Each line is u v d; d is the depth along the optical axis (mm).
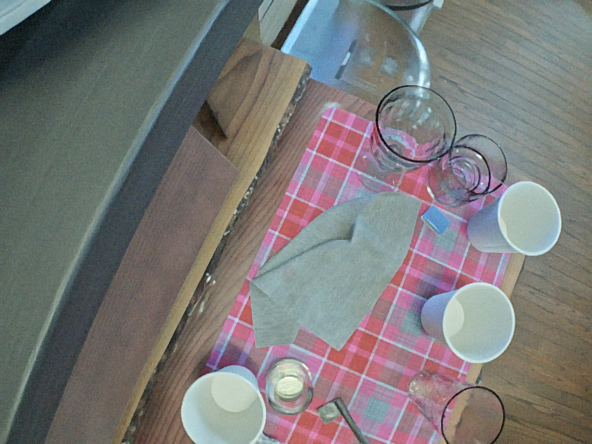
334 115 566
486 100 1599
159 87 75
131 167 74
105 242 76
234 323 513
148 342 448
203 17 78
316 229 530
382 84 878
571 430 1364
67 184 72
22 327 67
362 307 519
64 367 78
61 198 71
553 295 1461
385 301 522
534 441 1356
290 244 524
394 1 1019
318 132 561
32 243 69
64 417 364
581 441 1355
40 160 72
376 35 901
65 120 74
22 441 68
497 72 1627
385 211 542
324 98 572
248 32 857
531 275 1473
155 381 472
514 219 515
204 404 452
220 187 481
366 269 527
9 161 72
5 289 68
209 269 492
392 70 885
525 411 1378
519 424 1369
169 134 84
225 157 511
